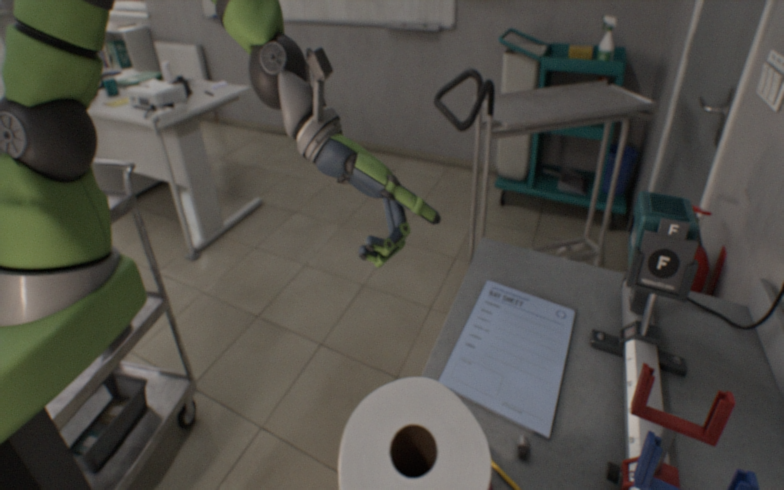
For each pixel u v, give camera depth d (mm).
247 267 2613
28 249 578
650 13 2606
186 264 2665
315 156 514
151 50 4893
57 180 615
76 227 615
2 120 562
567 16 2823
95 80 624
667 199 735
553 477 609
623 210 2666
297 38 3924
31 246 579
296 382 1903
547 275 976
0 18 5409
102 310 639
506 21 3016
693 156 1552
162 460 1634
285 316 2250
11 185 571
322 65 445
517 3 2936
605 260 2527
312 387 1878
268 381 1914
